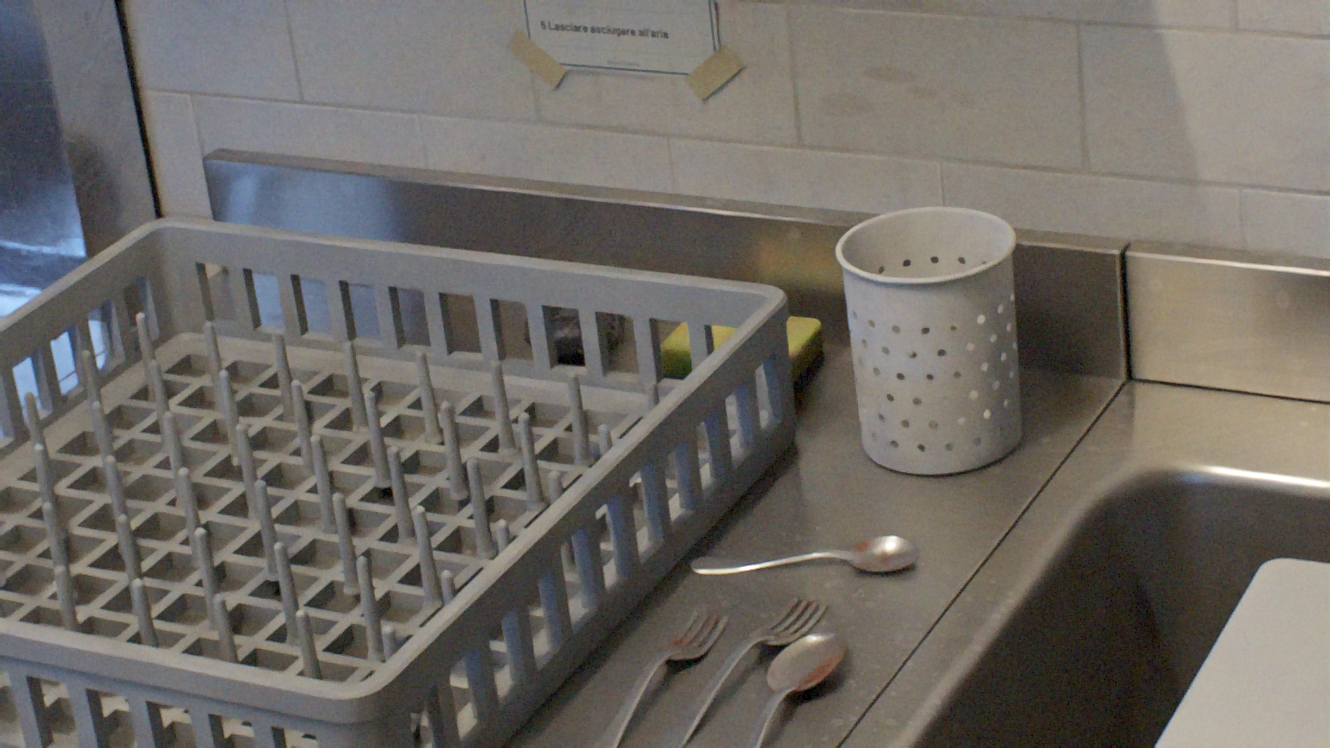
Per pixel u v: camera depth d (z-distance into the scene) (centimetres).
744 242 205.6
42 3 217.0
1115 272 193.0
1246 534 184.7
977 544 178.6
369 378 206.0
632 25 205.2
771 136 204.0
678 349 200.7
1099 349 195.9
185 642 176.2
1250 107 186.5
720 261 207.2
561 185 212.7
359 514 189.1
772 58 201.4
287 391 200.3
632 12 204.7
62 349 219.0
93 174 224.0
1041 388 196.0
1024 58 192.5
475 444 195.1
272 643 174.9
